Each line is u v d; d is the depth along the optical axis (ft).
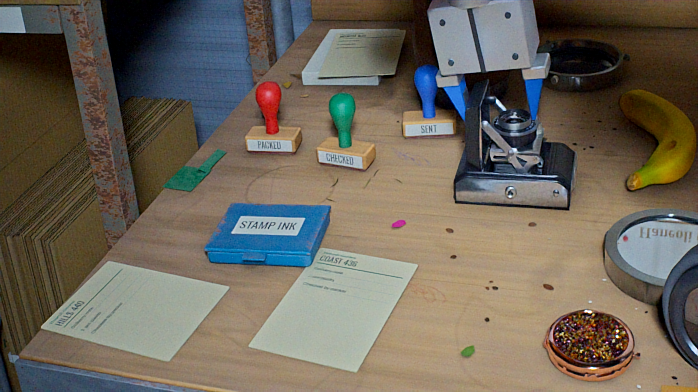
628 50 4.060
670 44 4.068
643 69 3.876
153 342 2.652
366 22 4.700
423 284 2.759
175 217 3.248
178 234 3.149
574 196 3.085
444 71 3.022
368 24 4.672
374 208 3.157
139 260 3.036
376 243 2.973
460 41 2.943
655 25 4.245
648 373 2.332
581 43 4.051
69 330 2.742
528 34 2.872
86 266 4.247
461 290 2.714
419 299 2.699
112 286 2.916
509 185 3.038
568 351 2.363
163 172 4.879
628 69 3.892
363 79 4.025
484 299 2.666
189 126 5.128
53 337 2.728
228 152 3.630
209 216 3.229
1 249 4.132
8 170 4.377
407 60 4.223
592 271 2.722
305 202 3.240
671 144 3.050
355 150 3.376
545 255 2.817
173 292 2.853
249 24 4.844
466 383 2.376
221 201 3.309
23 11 3.391
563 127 3.510
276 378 2.471
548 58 2.962
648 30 4.229
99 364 2.599
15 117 4.368
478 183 3.069
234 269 2.933
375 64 4.063
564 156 3.103
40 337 2.734
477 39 2.904
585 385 2.322
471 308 2.637
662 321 2.497
